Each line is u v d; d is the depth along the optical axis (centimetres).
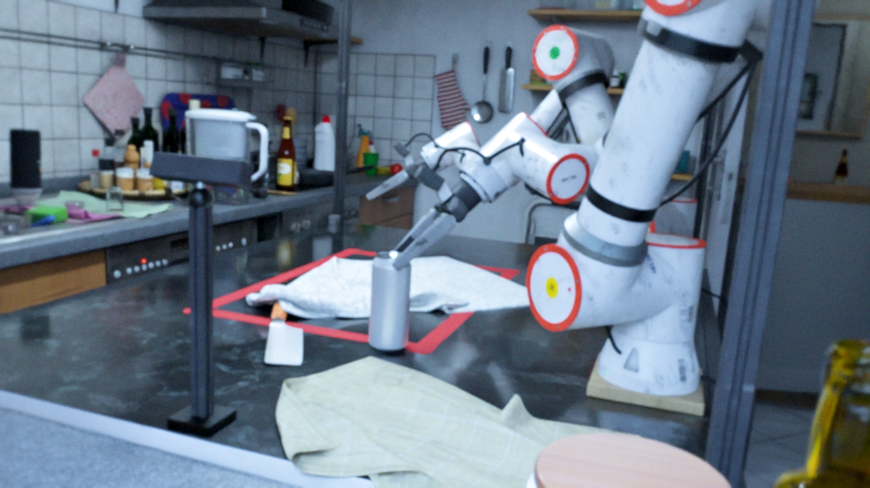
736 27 74.7
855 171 416.4
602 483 36.5
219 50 286.0
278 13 235.7
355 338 122.3
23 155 179.2
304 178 274.2
